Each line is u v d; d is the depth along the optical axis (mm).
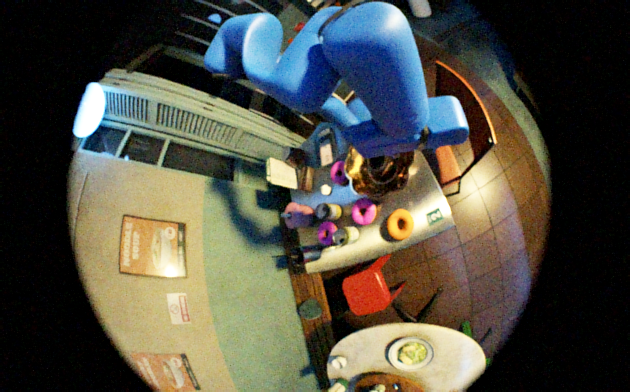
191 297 636
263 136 1380
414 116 115
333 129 756
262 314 914
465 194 720
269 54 179
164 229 681
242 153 1494
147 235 571
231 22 146
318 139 821
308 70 117
